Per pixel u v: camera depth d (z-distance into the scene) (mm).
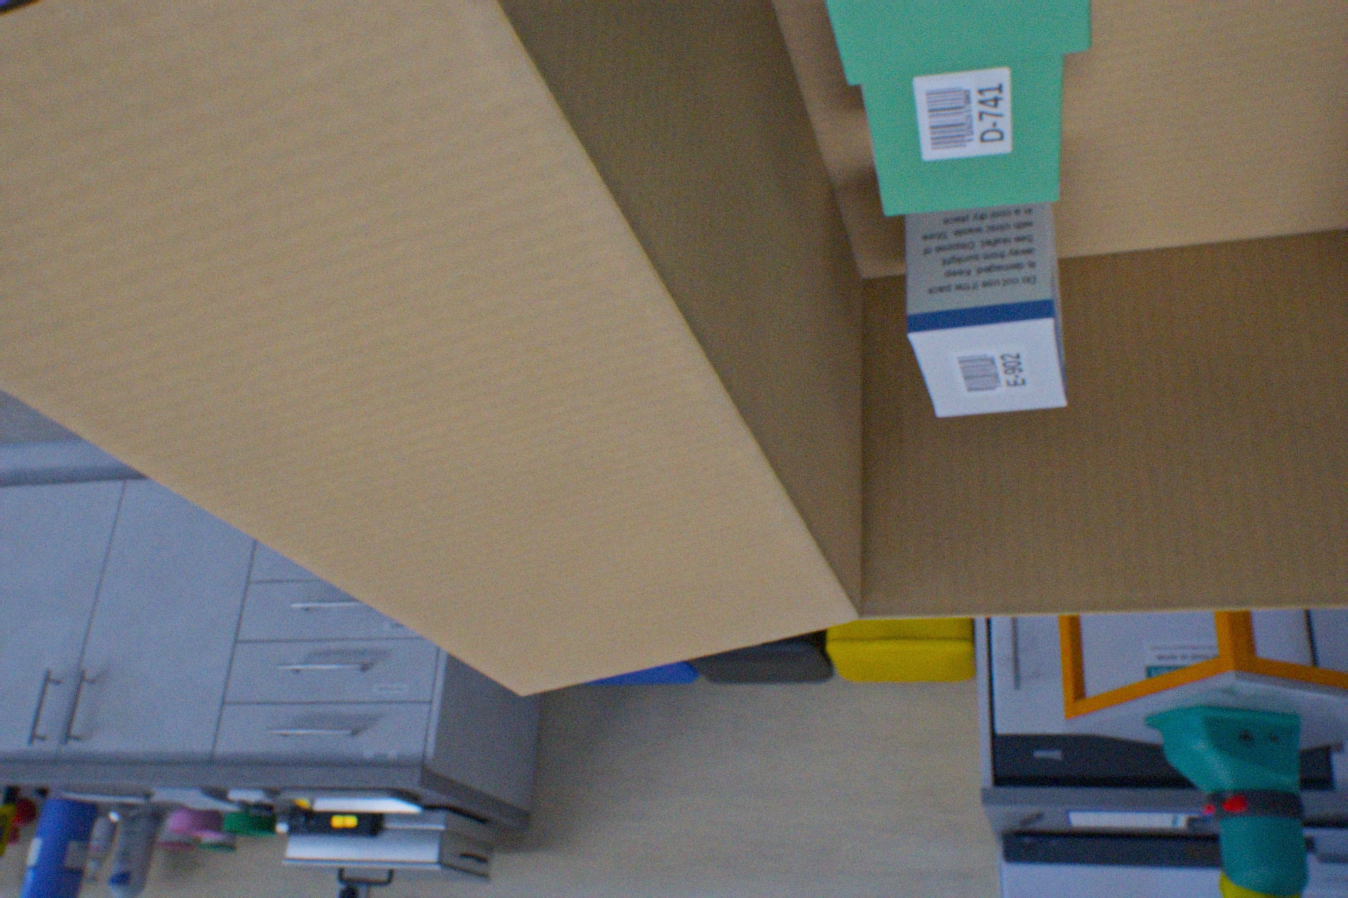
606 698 3181
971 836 2822
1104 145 575
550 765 3150
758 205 459
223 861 3283
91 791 2880
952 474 630
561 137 287
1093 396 626
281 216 298
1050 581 595
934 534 620
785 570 541
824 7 507
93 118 263
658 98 351
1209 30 507
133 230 295
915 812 2874
